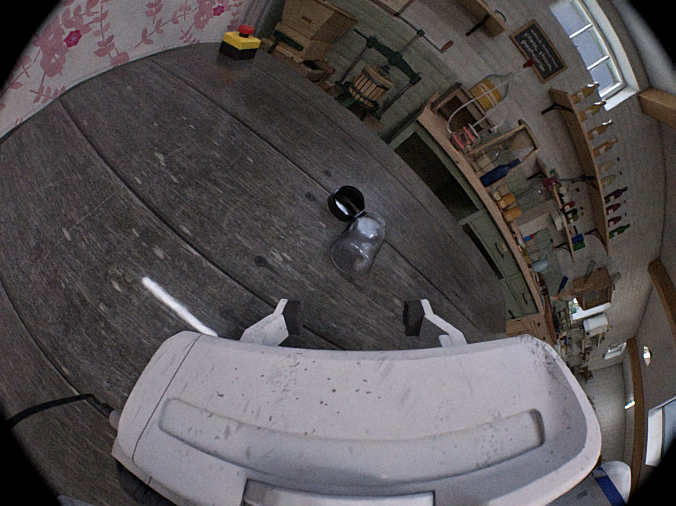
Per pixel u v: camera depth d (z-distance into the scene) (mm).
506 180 1323
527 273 1140
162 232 172
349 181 375
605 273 1163
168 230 177
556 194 1025
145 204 166
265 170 277
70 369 66
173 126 208
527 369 59
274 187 276
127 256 142
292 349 84
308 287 253
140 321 133
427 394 61
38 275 63
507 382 57
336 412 58
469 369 67
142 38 149
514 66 738
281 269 241
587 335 1652
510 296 1393
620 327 1406
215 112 258
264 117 314
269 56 411
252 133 287
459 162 893
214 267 196
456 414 52
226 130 260
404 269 373
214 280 192
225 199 228
